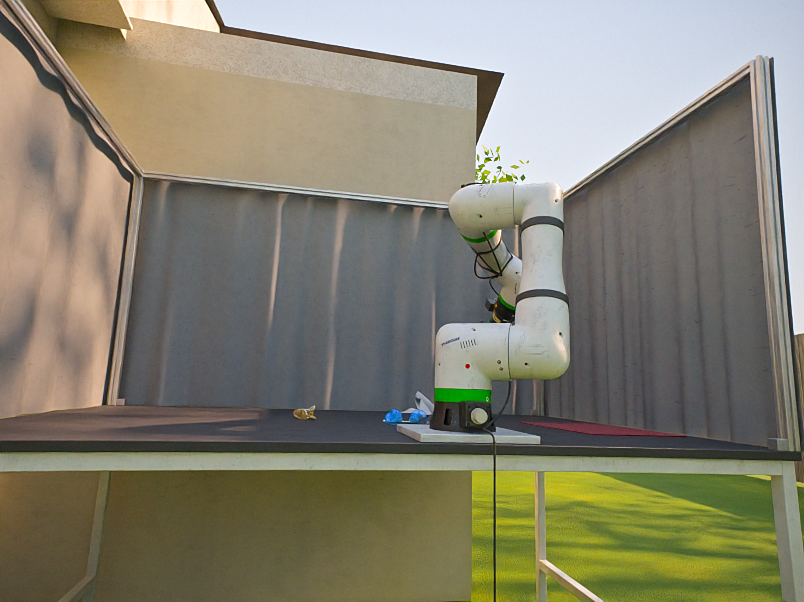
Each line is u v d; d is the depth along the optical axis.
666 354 1.712
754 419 1.383
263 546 2.270
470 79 2.827
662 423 1.696
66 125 1.663
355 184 2.603
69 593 1.839
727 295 1.479
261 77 2.584
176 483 2.236
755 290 1.411
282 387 2.294
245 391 2.281
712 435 1.502
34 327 1.554
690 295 1.634
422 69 2.776
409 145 2.696
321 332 2.359
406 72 2.754
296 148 2.567
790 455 1.224
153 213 2.300
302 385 2.335
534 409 2.497
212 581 2.210
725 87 1.485
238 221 2.364
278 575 2.266
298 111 2.598
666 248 1.753
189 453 0.988
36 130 1.496
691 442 1.345
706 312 1.551
